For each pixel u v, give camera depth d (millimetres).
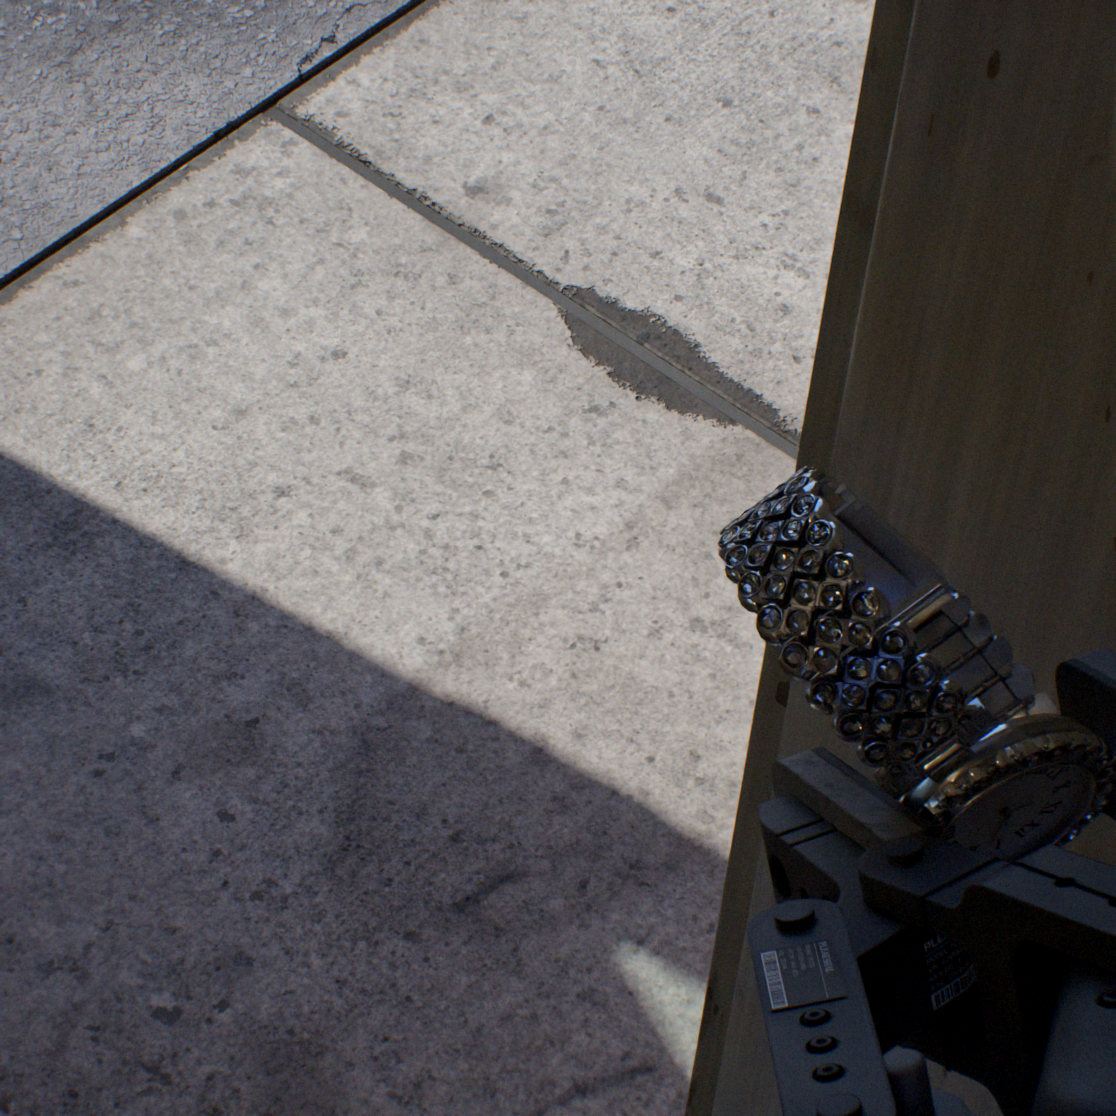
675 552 2137
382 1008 1891
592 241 2329
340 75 2433
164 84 2414
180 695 2036
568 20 2490
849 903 399
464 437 2195
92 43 2440
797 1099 346
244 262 2295
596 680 2062
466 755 2017
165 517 2133
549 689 2055
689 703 2054
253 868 1952
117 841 1959
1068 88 468
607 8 2502
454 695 2048
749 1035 690
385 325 2261
